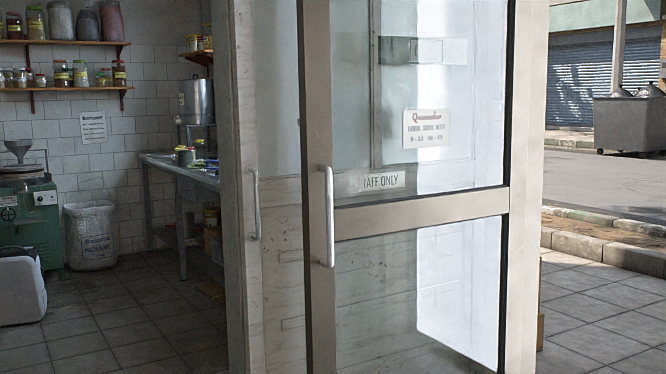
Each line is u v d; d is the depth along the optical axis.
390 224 2.037
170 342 3.438
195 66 5.414
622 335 3.419
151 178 5.350
